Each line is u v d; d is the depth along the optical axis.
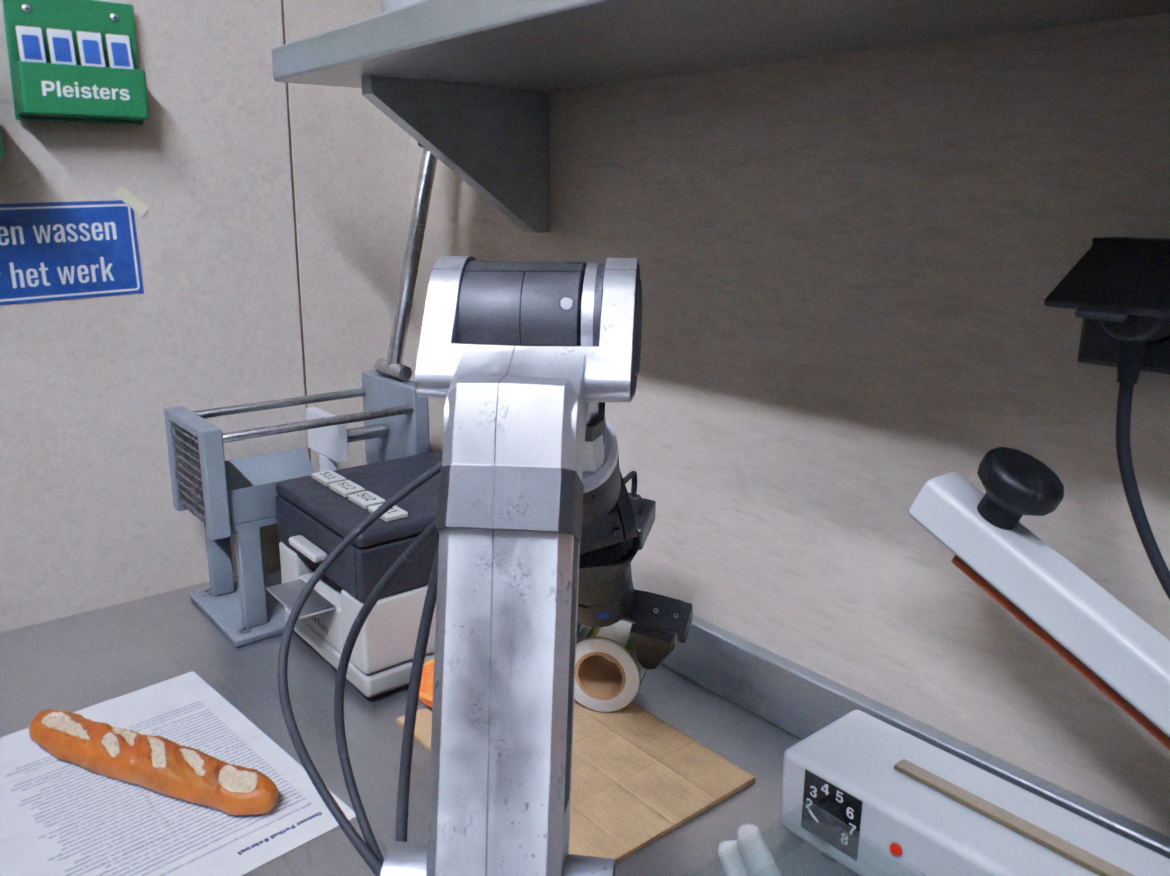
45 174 0.923
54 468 0.978
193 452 0.920
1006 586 0.528
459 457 0.353
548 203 0.953
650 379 0.888
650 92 0.833
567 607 0.350
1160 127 0.523
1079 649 0.500
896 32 0.581
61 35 0.896
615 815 0.673
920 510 0.564
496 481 0.349
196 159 1.013
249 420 1.106
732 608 0.846
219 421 1.083
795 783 0.638
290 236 1.097
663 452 0.888
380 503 0.856
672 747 0.758
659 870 0.623
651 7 0.513
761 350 0.777
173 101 0.987
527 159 0.927
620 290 0.393
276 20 1.040
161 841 0.645
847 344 0.710
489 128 0.892
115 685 0.854
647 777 0.718
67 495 0.991
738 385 0.802
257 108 1.045
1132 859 0.532
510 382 0.357
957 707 0.680
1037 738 0.634
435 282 0.402
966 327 0.633
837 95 0.685
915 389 0.670
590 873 0.353
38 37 0.883
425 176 1.043
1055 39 0.561
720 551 0.848
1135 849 0.540
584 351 0.382
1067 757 0.619
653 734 0.776
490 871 0.342
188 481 0.951
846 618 0.748
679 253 0.834
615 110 0.872
